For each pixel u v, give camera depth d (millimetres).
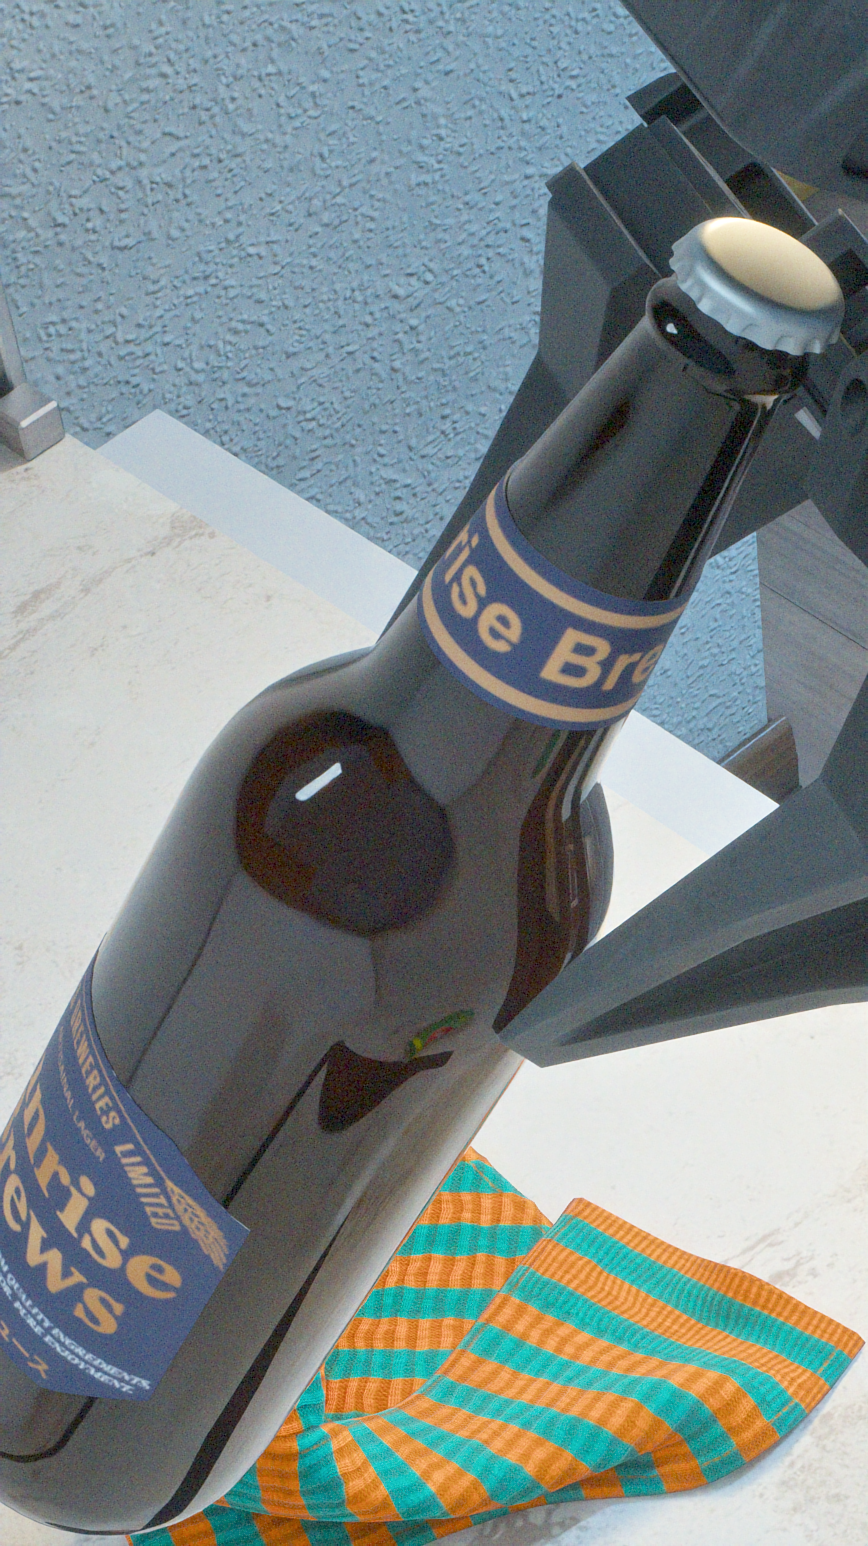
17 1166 469
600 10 1545
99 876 988
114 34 1326
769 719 2086
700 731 2032
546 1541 859
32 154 1338
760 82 329
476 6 1480
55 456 1097
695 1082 936
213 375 1516
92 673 1037
